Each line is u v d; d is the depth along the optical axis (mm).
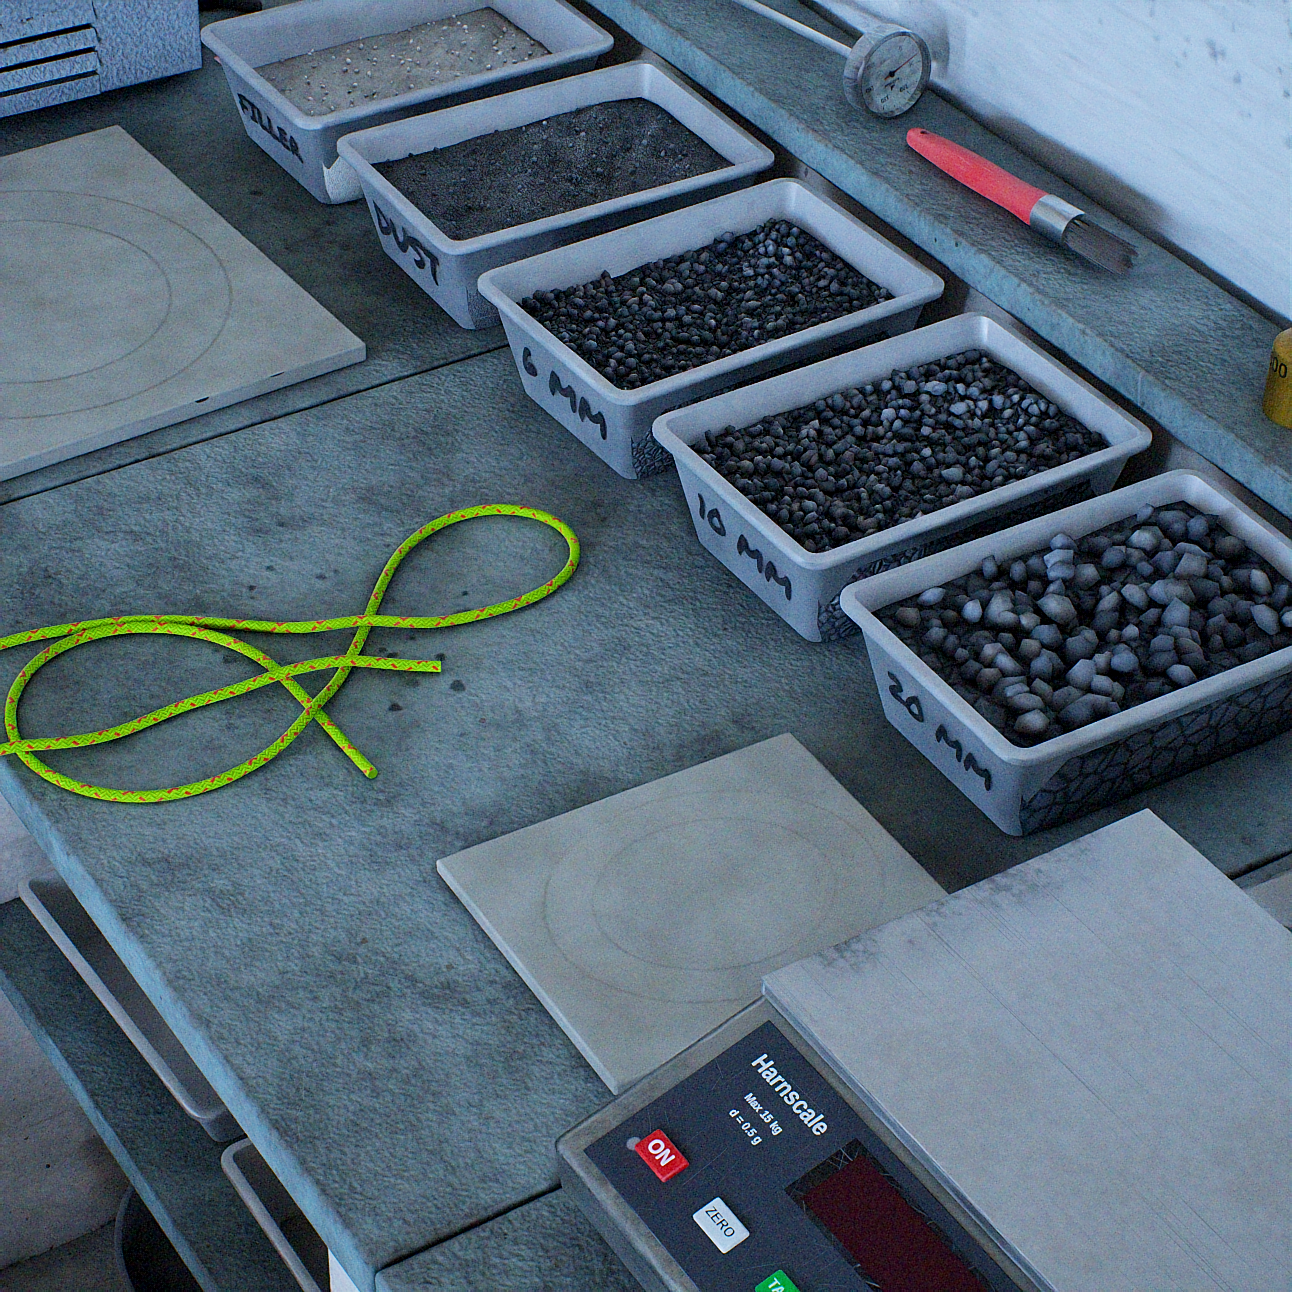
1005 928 1289
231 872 1452
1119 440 1649
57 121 2032
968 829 1490
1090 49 1766
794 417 1666
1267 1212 1168
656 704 1560
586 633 1606
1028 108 1834
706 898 1434
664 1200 1213
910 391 1679
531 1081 1349
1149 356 1656
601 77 1944
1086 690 1473
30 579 1631
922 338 1707
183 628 1591
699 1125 1233
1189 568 1533
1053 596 1515
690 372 1669
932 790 1512
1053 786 1460
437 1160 1311
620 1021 1368
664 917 1423
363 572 1643
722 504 1608
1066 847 1331
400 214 1834
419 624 1597
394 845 1470
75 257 1871
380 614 1614
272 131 1963
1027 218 1752
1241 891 1311
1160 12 1703
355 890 1444
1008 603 1511
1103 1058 1230
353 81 1999
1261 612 1510
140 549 1655
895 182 1801
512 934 1411
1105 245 1722
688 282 1786
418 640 1597
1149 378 1641
